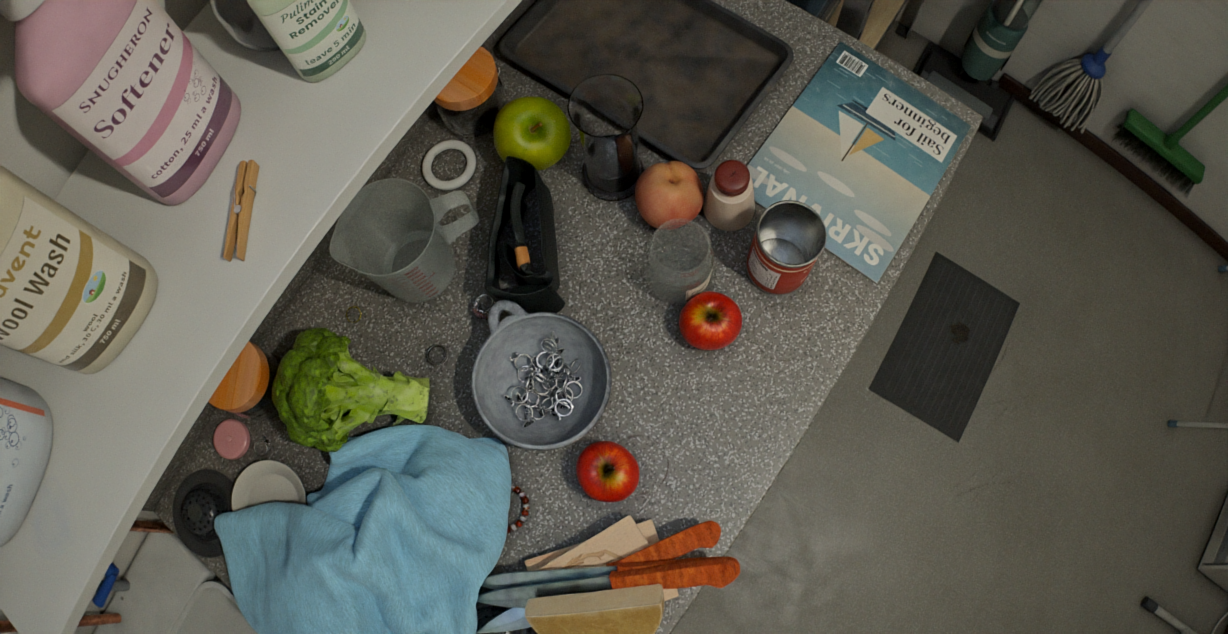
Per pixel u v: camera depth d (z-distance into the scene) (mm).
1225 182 1604
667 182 871
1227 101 1400
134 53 383
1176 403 1718
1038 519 1673
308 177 504
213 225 499
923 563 1668
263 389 824
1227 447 1675
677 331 908
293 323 932
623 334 910
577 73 998
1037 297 1811
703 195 903
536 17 1011
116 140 407
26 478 437
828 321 902
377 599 780
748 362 895
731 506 855
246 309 482
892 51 2004
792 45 999
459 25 529
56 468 460
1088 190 1879
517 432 849
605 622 736
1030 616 1614
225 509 872
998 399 1753
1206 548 1595
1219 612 1561
